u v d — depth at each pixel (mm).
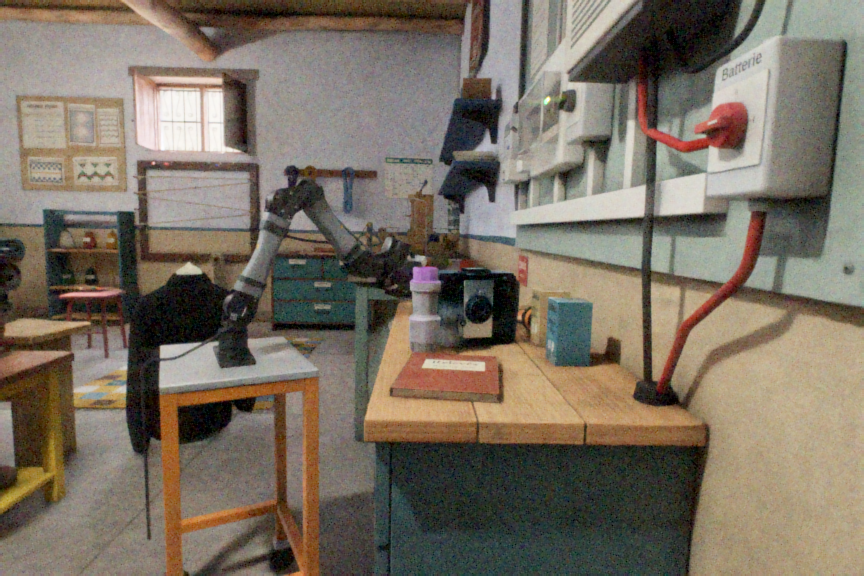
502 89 2343
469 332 1030
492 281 1031
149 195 5060
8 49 4882
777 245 496
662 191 671
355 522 1695
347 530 1649
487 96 2384
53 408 1744
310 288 4758
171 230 5104
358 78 4979
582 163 1082
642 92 691
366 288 2269
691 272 651
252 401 2523
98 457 2122
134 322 2096
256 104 4985
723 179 486
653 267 757
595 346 1056
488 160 2434
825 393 459
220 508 1761
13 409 1890
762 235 479
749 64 450
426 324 929
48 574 1410
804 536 480
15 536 1577
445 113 5031
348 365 3641
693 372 680
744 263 491
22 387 1615
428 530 664
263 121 5005
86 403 2733
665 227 723
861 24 406
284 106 4993
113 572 1425
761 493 541
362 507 1787
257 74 4946
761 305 548
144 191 4974
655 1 564
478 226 3213
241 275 1155
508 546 669
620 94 896
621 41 657
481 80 2375
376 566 671
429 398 705
